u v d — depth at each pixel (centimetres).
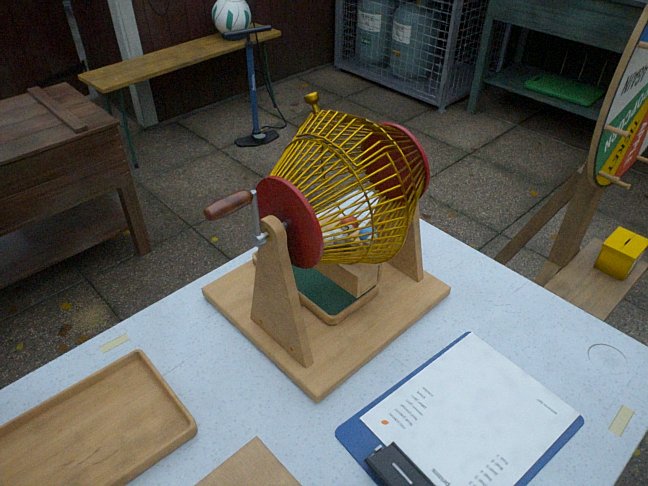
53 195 176.0
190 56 268.3
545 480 70.5
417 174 75.4
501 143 292.2
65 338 183.0
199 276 207.7
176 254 218.0
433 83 342.0
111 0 253.6
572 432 75.6
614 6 235.4
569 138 297.1
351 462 72.5
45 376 83.3
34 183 169.4
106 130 178.1
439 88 335.8
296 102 332.6
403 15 318.0
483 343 88.1
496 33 353.3
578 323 92.4
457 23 287.5
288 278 73.1
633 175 266.8
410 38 322.4
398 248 74.7
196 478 70.6
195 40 287.3
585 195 122.0
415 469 70.8
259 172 267.8
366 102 333.0
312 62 366.2
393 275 98.1
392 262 99.5
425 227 113.7
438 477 70.3
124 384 81.7
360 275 81.2
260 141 287.2
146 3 264.7
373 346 85.1
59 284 203.9
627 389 81.7
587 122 312.8
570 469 71.7
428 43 325.4
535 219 138.3
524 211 242.2
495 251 220.0
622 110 91.6
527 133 301.1
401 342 89.0
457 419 77.0
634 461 148.4
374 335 86.9
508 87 299.4
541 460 72.3
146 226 232.7
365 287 84.6
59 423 76.4
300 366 82.0
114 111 322.4
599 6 240.0
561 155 282.2
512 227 232.8
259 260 75.9
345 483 70.2
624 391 81.4
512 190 255.7
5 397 80.3
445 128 305.9
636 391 81.4
